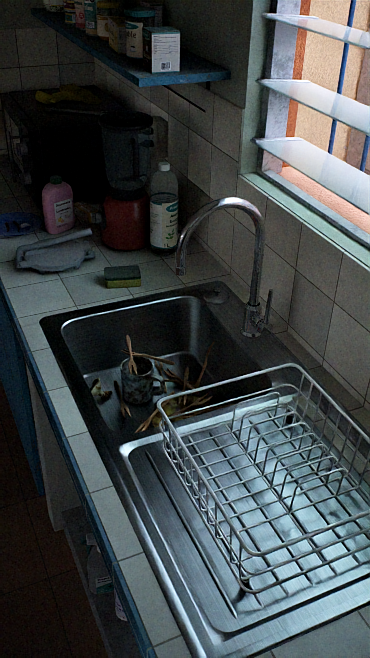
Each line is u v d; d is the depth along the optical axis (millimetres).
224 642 891
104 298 1641
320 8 2912
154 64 1471
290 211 1421
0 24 2271
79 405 1292
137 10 1508
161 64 1477
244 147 1566
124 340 1647
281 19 1308
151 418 1486
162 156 1983
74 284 1696
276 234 1488
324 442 1233
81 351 1608
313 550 938
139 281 1683
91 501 1095
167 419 1090
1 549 2032
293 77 1519
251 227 1592
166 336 1698
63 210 1913
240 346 1482
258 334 1508
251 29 1411
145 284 1705
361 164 1422
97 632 1813
